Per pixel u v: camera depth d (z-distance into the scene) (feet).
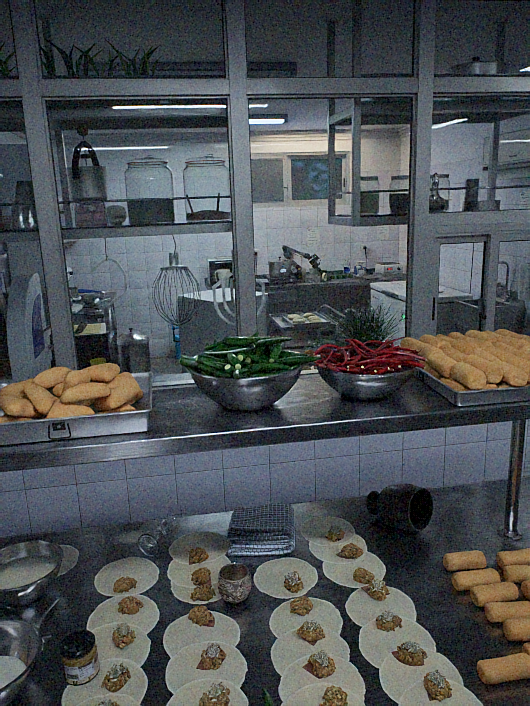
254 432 3.439
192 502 7.990
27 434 3.324
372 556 4.763
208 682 3.561
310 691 3.465
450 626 3.958
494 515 5.309
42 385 3.719
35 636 3.661
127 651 3.839
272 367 3.584
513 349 4.126
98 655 3.814
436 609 4.126
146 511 7.911
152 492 7.859
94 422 3.370
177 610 4.216
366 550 4.842
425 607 4.151
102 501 7.773
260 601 4.278
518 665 3.470
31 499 7.605
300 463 8.115
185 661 3.731
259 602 4.268
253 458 7.980
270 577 4.544
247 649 3.821
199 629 4.014
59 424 3.330
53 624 4.121
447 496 5.678
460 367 3.737
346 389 3.735
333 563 4.688
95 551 4.983
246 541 4.812
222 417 3.646
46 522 7.716
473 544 4.880
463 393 3.621
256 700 3.426
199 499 7.997
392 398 3.876
